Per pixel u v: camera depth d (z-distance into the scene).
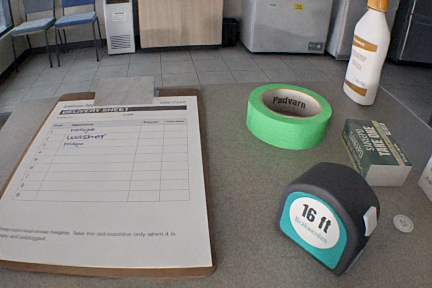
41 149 0.326
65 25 2.712
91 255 0.220
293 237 0.239
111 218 0.253
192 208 0.269
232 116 0.410
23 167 0.297
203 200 0.278
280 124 0.340
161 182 0.294
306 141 0.350
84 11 3.146
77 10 3.116
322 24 3.194
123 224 0.249
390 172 0.293
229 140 0.365
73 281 0.203
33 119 0.387
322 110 0.365
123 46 3.142
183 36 3.155
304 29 3.199
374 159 0.294
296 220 0.228
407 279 0.211
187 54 3.218
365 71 0.432
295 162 0.336
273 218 0.269
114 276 0.209
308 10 3.064
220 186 0.301
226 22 3.557
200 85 0.485
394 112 0.453
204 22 3.103
